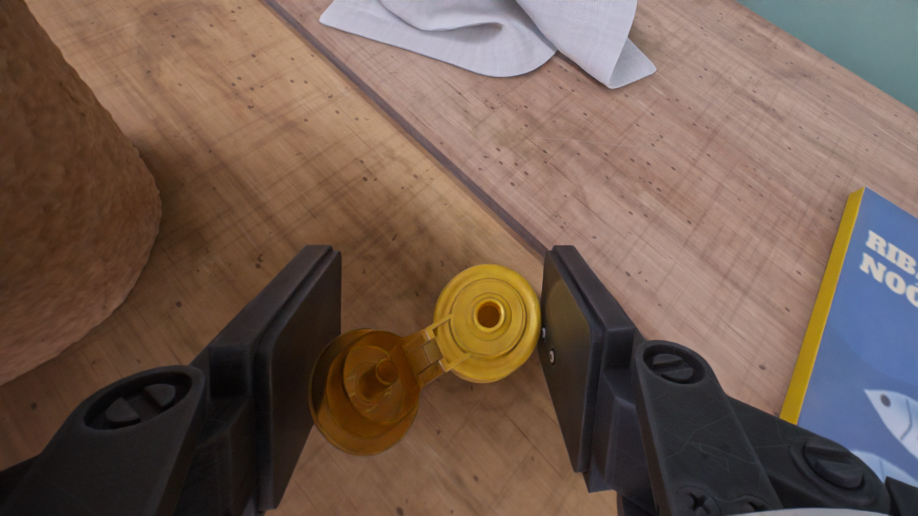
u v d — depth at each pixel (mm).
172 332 100
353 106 143
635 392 61
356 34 159
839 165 165
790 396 113
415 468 94
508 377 107
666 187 146
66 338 92
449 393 103
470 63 160
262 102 138
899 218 145
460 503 92
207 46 146
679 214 141
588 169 144
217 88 138
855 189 160
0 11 63
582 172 143
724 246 137
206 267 109
